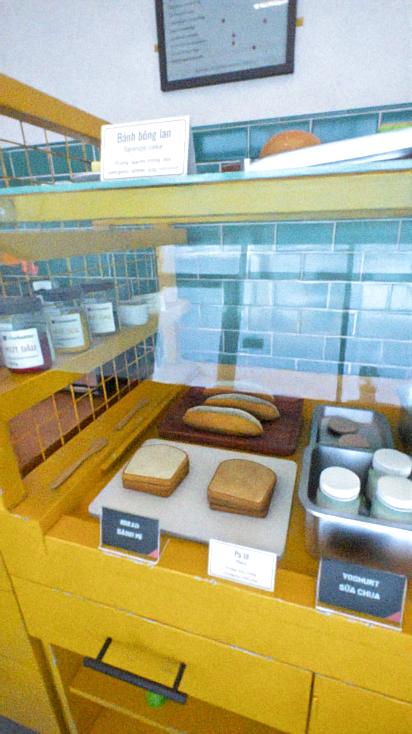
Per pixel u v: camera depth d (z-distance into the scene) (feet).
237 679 1.659
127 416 2.570
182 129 0.976
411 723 1.416
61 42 3.071
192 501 1.910
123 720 2.817
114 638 1.854
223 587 1.461
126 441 2.361
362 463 1.836
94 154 3.338
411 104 2.531
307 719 1.717
